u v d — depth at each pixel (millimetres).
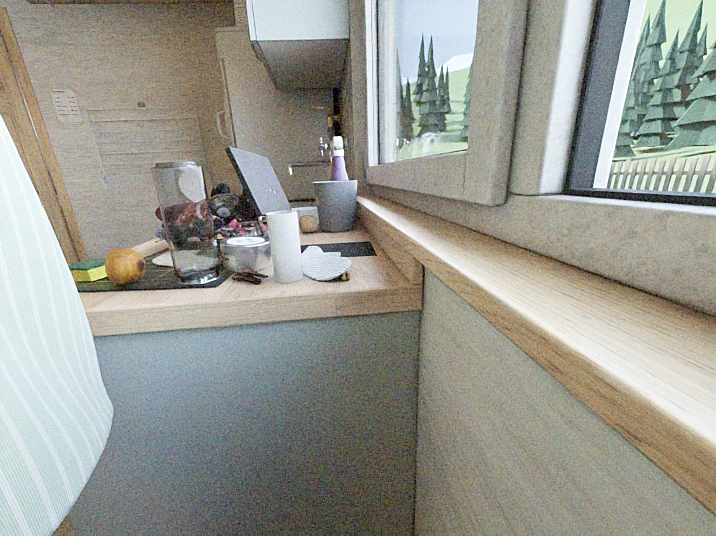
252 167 603
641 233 181
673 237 165
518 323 166
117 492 492
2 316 206
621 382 112
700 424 92
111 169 2167
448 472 376
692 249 157
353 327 437
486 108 294
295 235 435
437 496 427
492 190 299
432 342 399
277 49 1051
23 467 198
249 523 537
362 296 410
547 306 172
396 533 575
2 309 206
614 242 198
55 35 1916
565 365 135
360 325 437
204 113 2107
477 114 311
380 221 541
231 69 1513
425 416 455
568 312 164
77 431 248
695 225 155
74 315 274
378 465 520
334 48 1067
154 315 394
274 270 450
